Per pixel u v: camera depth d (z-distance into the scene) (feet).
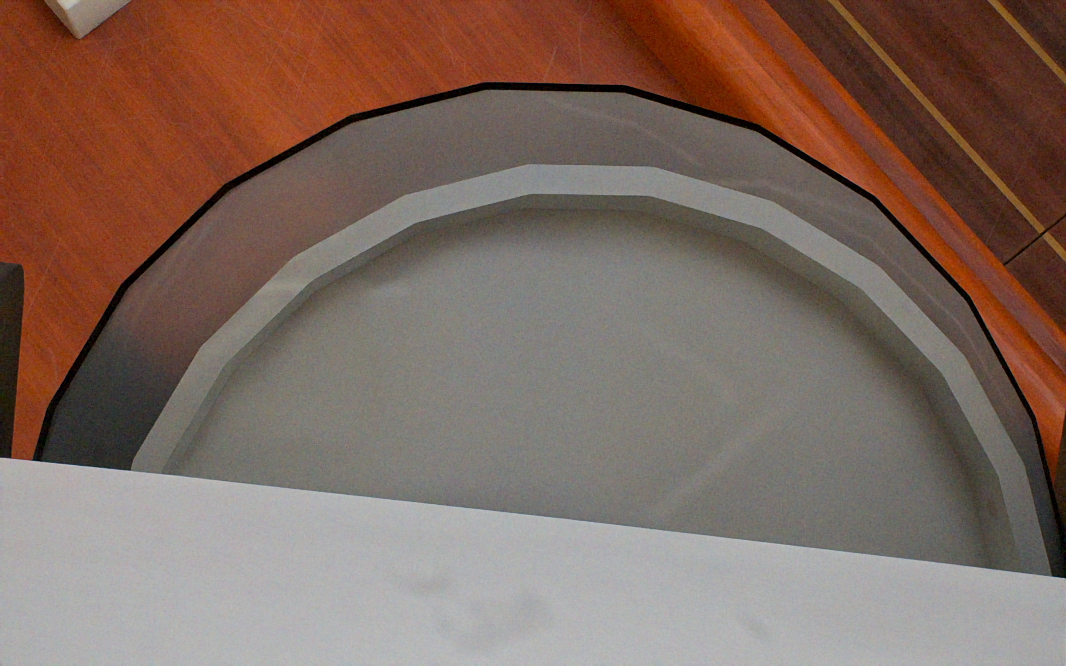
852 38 4.643
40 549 0.295
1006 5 4.655
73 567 0.286
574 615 0.286
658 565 0.324
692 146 0.541
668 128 0.546
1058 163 4.578
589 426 0.522
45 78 2.049
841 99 2.100
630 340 0.523
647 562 0.325
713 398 0.525
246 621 0.270
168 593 0.278
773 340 0.526
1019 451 0.543
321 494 0.360
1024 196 4.563
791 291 0.527
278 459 0.516
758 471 0.526
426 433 0.519
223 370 0.504
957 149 4.587
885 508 0.529
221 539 0.309
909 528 0.529
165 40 2.056
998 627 0.311
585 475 0.522
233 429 0.515
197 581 0.285
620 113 0.548
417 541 0.321
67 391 0.547
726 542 0.357
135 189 2.025
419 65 2.048
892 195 1.915
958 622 0.311
